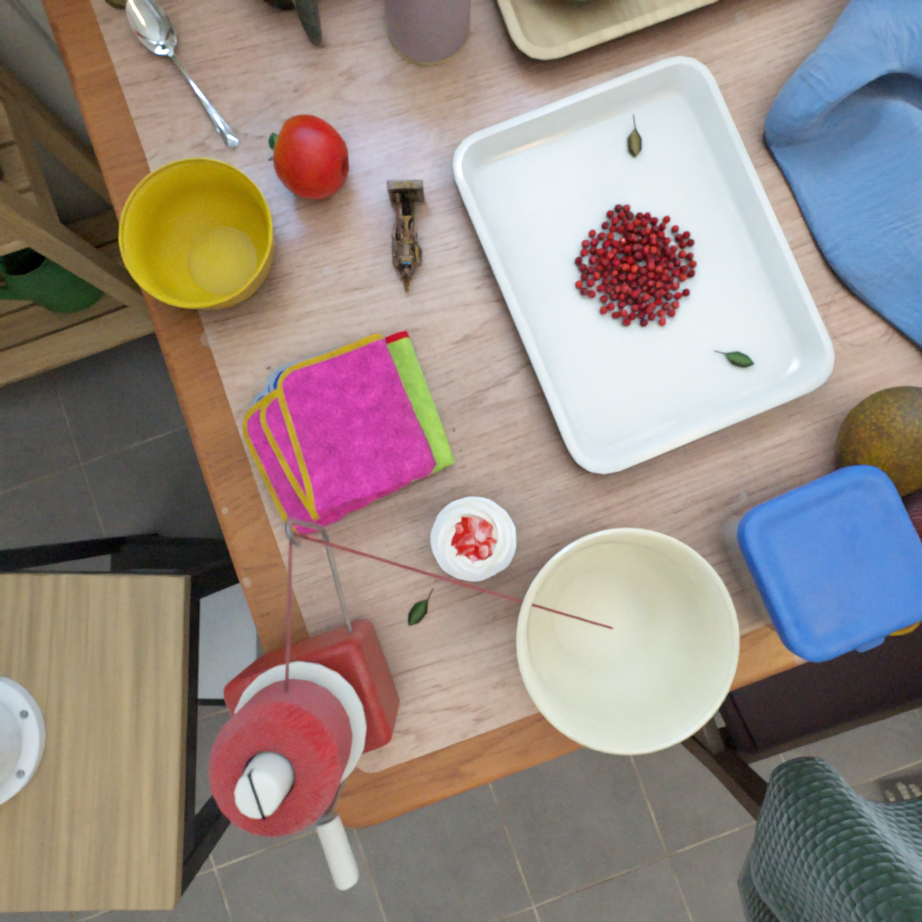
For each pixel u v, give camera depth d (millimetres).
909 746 1165
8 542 1188
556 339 479
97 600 544
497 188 487
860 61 433
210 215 477
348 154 462
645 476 475
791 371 476
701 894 1149
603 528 473
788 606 403
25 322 1055
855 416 435
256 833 298
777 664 467
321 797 300
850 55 436
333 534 472
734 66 495
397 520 473
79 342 1053
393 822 1156
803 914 548
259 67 495
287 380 448
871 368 480
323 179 445
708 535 472
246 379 479
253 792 281
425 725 464
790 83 458
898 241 458
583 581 466
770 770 1162
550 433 477
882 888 458
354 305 483
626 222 478
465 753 463
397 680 466
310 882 1150
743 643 468
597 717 424
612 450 472
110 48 496
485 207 485
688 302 481
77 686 539
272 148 459
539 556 471
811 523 409
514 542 436
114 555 1037
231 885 1149
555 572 446
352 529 473
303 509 455
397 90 494
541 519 473
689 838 1155
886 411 414
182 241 478
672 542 398
